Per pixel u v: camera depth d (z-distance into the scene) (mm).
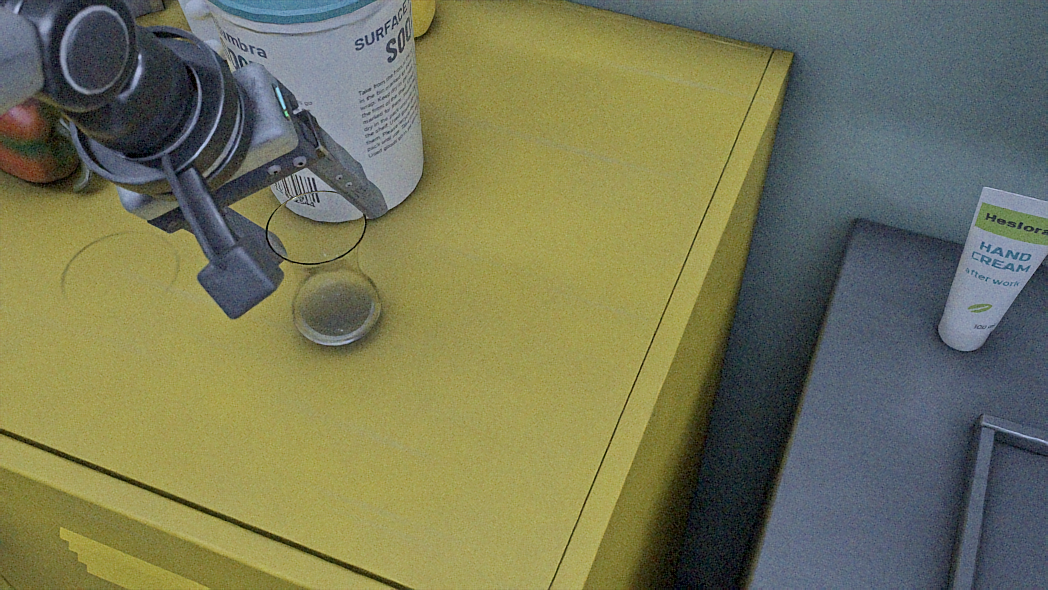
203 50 431
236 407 613
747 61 802
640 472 640
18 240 700
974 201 846
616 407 607
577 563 547
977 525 700
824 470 748
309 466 587
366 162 663
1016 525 716
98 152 438
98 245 695
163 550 596
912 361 806
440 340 640
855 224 897
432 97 783
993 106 778
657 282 666
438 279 671
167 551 594
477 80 794
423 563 549
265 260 425
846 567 702
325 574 549
